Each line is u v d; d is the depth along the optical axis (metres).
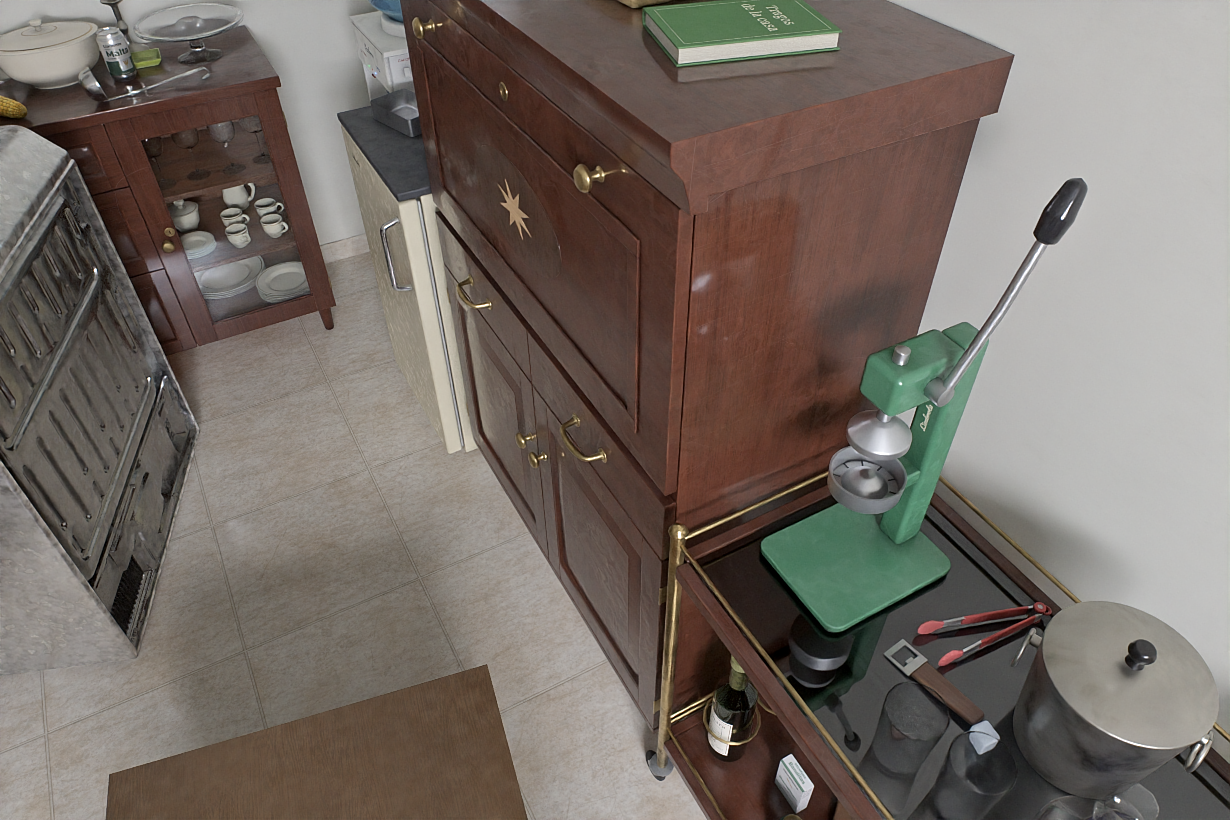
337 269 3.118
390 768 1.323
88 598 1.753
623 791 1.736
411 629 2.016
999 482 1.265
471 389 2.135
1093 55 0.920
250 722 1.847
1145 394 1.003
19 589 1.704
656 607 1.427
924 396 0.985
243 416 2.552
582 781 1.751
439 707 1.397
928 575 1.198
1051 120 0.991
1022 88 1.010
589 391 1.359
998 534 1.304
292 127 2.801
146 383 2.145
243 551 2.185
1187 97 0.849
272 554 2.178
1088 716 0.885
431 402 2.330
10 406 1.563
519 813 1.272
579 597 1.873
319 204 3.006
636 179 0.973
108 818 1.267
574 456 1.550
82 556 1.767
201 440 2.479
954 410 1.061
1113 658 0.920
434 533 2.225
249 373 2.696
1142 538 1.074
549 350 1.504
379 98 2.083
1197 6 0.812
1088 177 0.974
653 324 1.064
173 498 2.184
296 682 1.916
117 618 1.873
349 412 2.562
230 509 2.288
